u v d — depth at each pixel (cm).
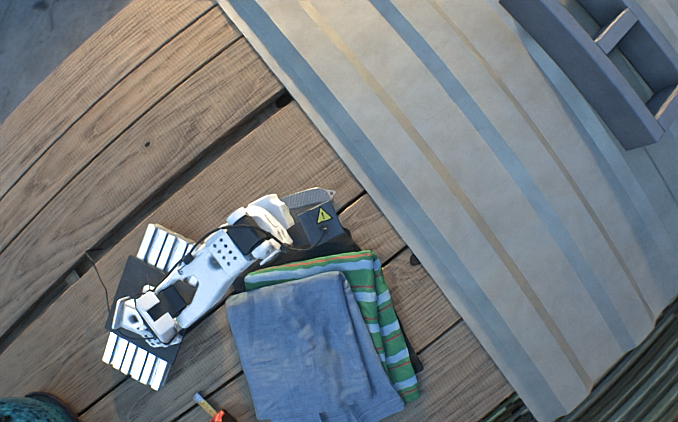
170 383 71.1
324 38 71.2
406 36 72.8
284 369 68.4
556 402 70.0
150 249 68.6
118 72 73.0
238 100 72.9
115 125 72.6
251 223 43.8
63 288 76.0
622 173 72.3
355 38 73.3
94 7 175.2
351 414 70.0
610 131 71.3
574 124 73.3
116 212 72.0
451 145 72.8
